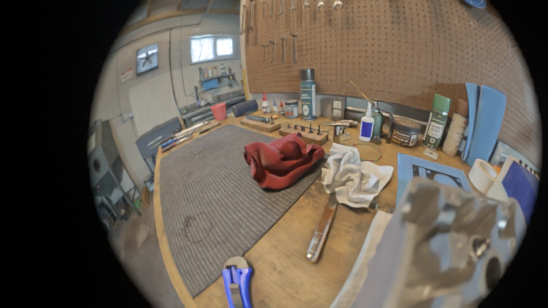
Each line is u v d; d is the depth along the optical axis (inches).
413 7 8.33
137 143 26.01
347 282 3.76
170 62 39.42
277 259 5.32
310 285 4.15
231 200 8.46
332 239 6.43
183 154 14.17
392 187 9.55
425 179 2.75
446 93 12.05
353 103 21.97
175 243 4.14
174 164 11.88
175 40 35.19
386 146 15.38
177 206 6.84
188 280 2.53
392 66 15.69
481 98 7.15
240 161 12.93
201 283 2.79
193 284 2.47
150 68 27.39
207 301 2.03
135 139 30.90
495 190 4.17
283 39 20.47
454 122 11.21
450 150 12.38
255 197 8.95
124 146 22.49
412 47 12.06
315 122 23.15
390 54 14.37
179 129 47.91
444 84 11.71
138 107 29.19
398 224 2.37
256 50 26.34
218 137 18.81
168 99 48.54
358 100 21.24
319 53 19.85
